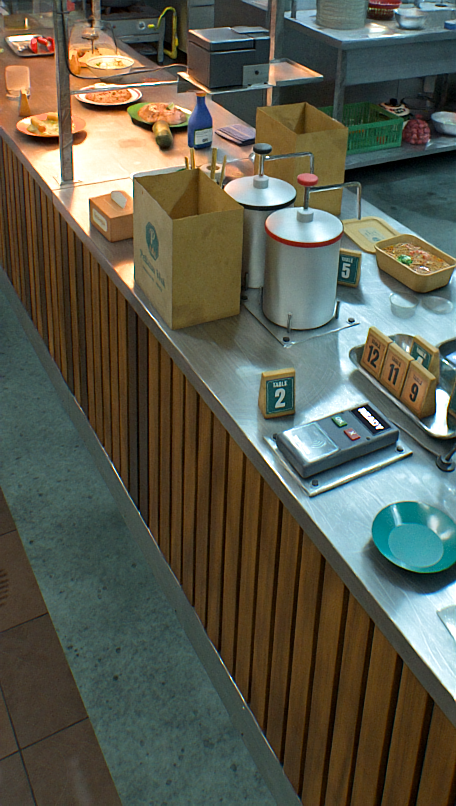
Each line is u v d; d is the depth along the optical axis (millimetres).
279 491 1311
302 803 1459
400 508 1240
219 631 1695
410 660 1057
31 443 2638
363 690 1224
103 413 2209
